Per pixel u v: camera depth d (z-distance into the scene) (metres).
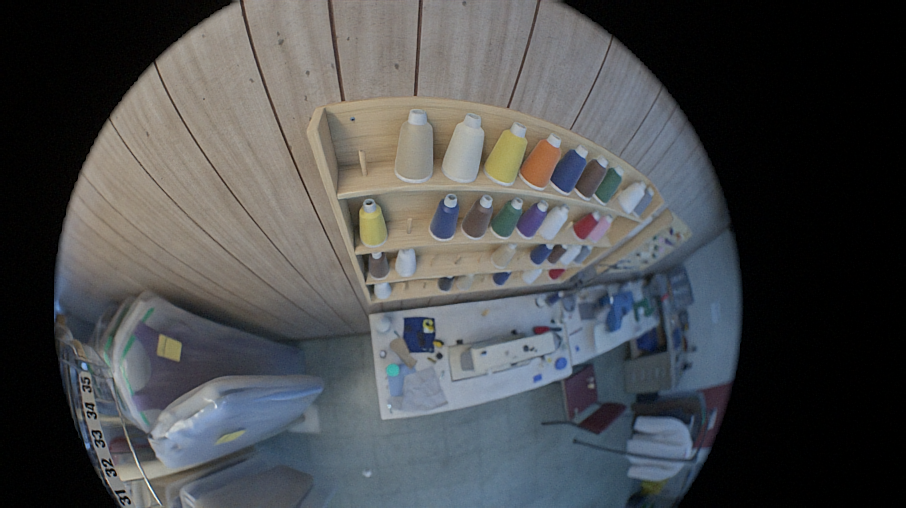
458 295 1.164
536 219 0.426
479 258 0.649
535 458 1.534
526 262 0.674
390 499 1.458
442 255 0.674
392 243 0.479
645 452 0.598
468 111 0.231
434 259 0.669
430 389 1.063
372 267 0.594
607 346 1.013
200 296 0.702
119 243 0.228
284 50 0.103
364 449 1.612
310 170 0.328
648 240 0.508
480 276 0.851
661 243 0.521
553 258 0.642
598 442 1.497
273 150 0.263
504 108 0.219
